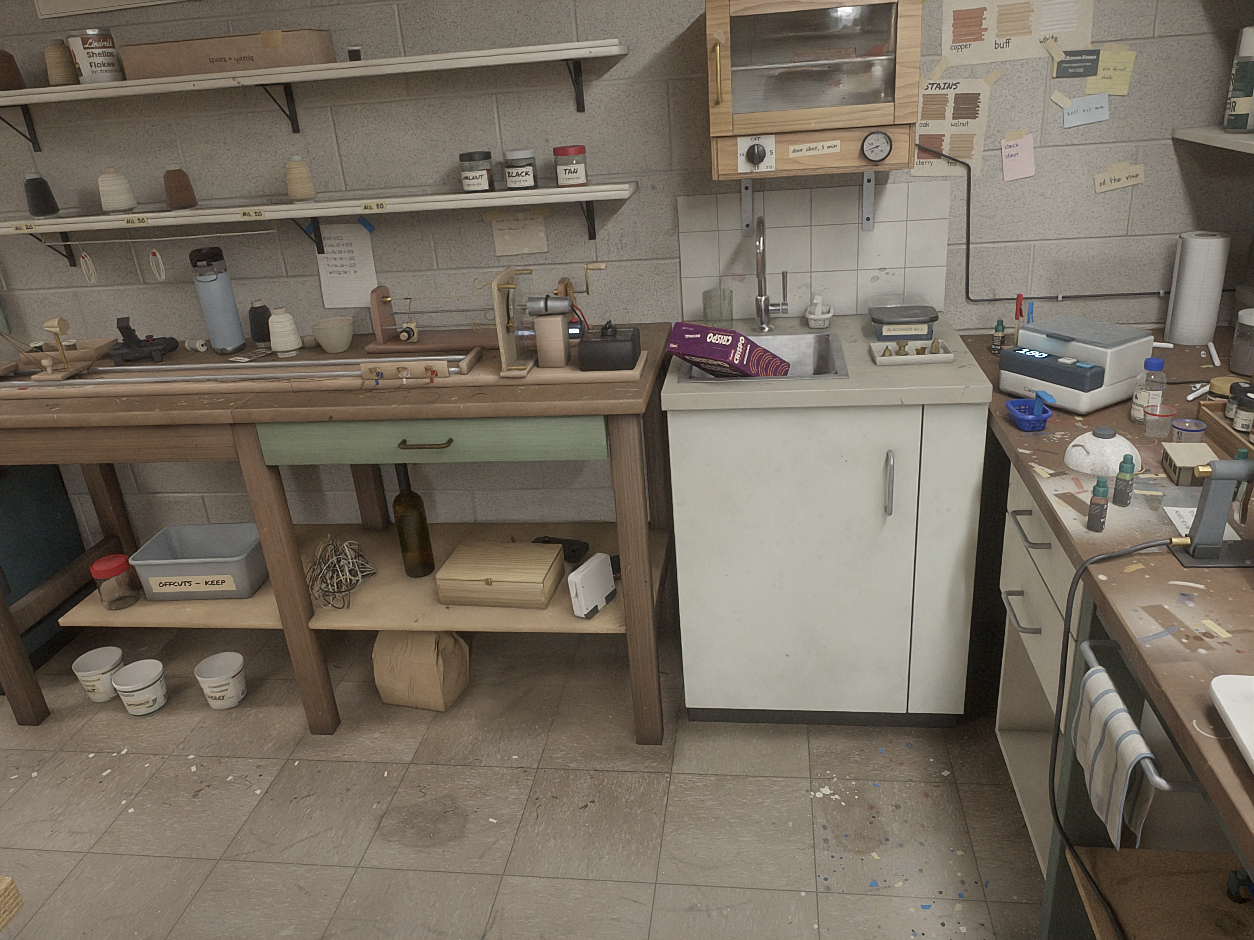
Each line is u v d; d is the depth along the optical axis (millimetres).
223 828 2025
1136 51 1955
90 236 2438
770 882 1785
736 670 2075
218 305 2283
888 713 2151
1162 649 1058
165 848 1983
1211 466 1183
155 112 2284
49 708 2480
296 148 2274
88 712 2450
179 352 2398
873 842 1856
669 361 2364
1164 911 1353
